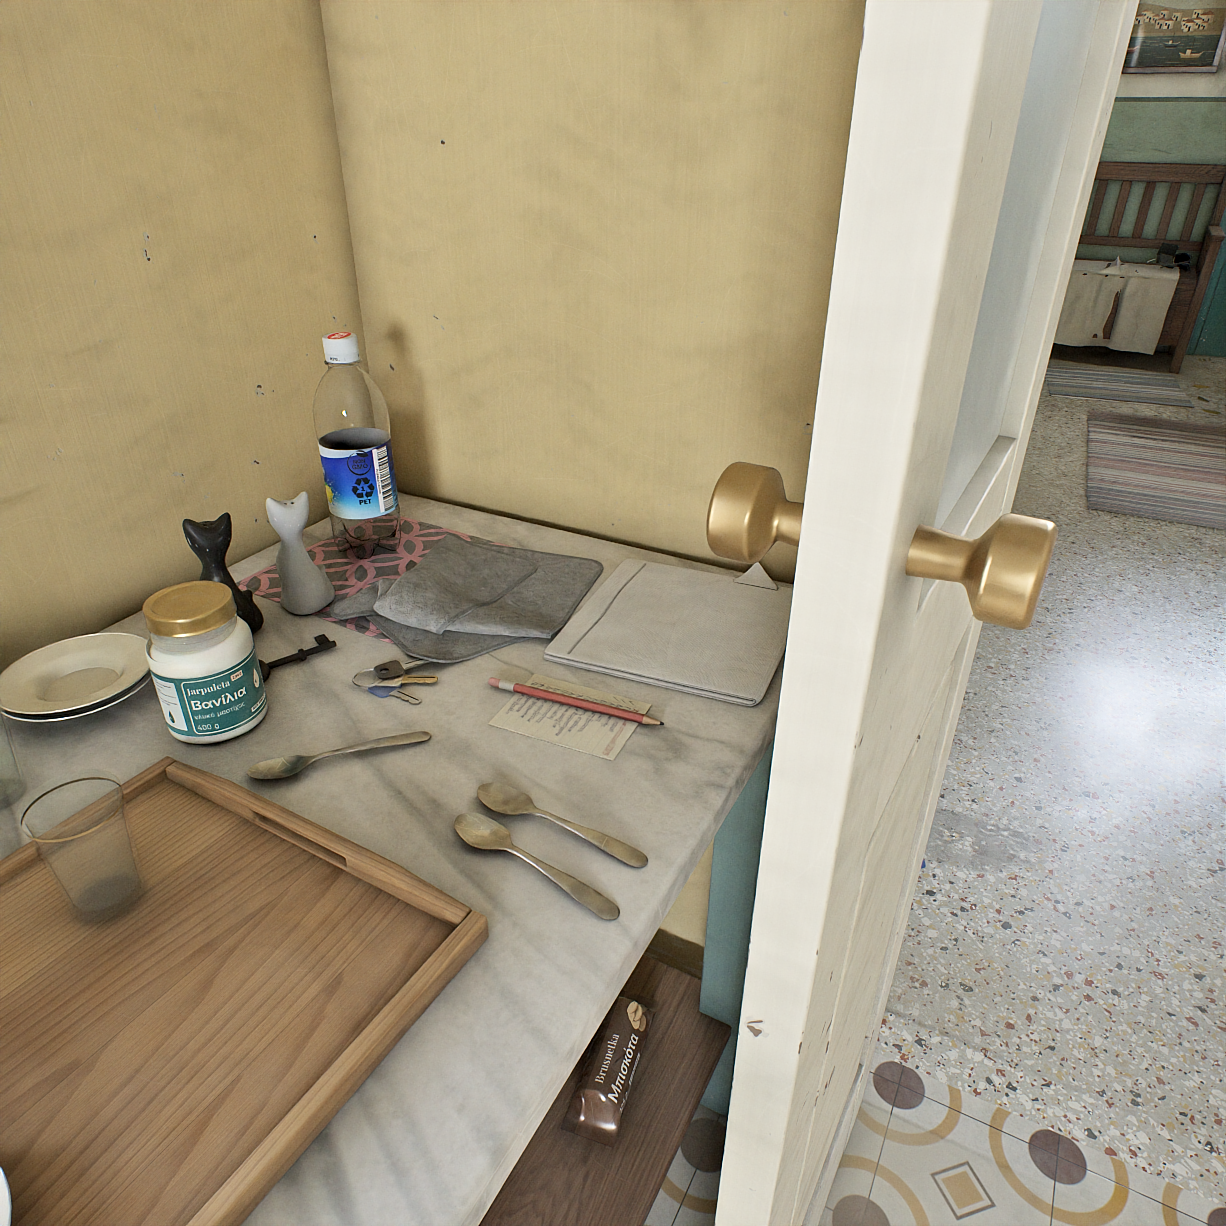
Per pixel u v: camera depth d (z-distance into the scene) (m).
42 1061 0.430
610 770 0.632
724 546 0.372
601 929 0.510
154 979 0.470
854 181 0.265
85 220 0.721
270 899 0.517
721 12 0.704
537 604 0.835
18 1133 0.400
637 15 0.735
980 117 0.252
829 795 0.371
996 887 1.529
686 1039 1.072
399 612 0.783
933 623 0.484
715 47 0.717
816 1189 0.915
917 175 0.256
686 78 0.738
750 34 0.701
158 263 0.785
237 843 0.556
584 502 0.983
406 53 0.847
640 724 0.679
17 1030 0.444
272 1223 0.376
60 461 0.751
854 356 0.287
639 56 0.748
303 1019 0.450
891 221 0.264
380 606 0.783
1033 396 0.657
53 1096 0.415
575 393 0.926
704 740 0.662
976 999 1.338
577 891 0.528
